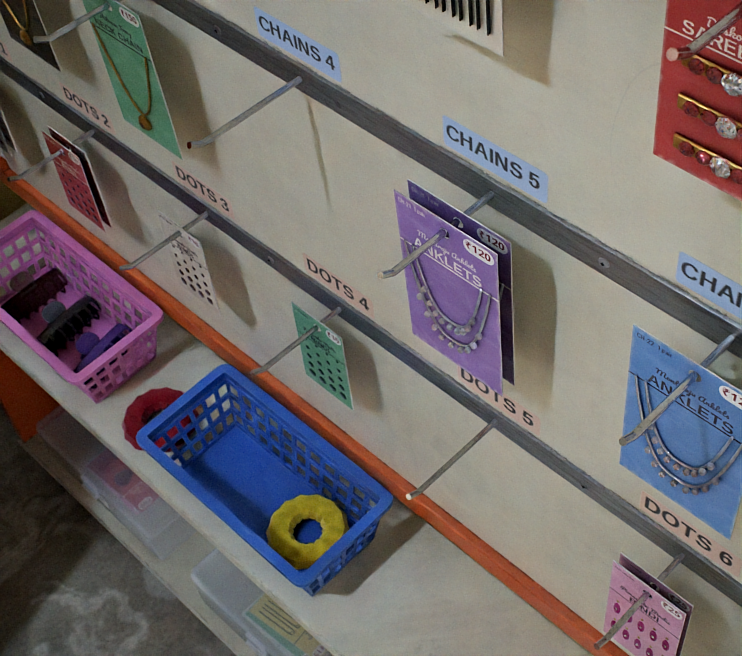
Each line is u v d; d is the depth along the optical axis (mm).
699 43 453
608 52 623
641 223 689
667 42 518
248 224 1099
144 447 1275
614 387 819
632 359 712
